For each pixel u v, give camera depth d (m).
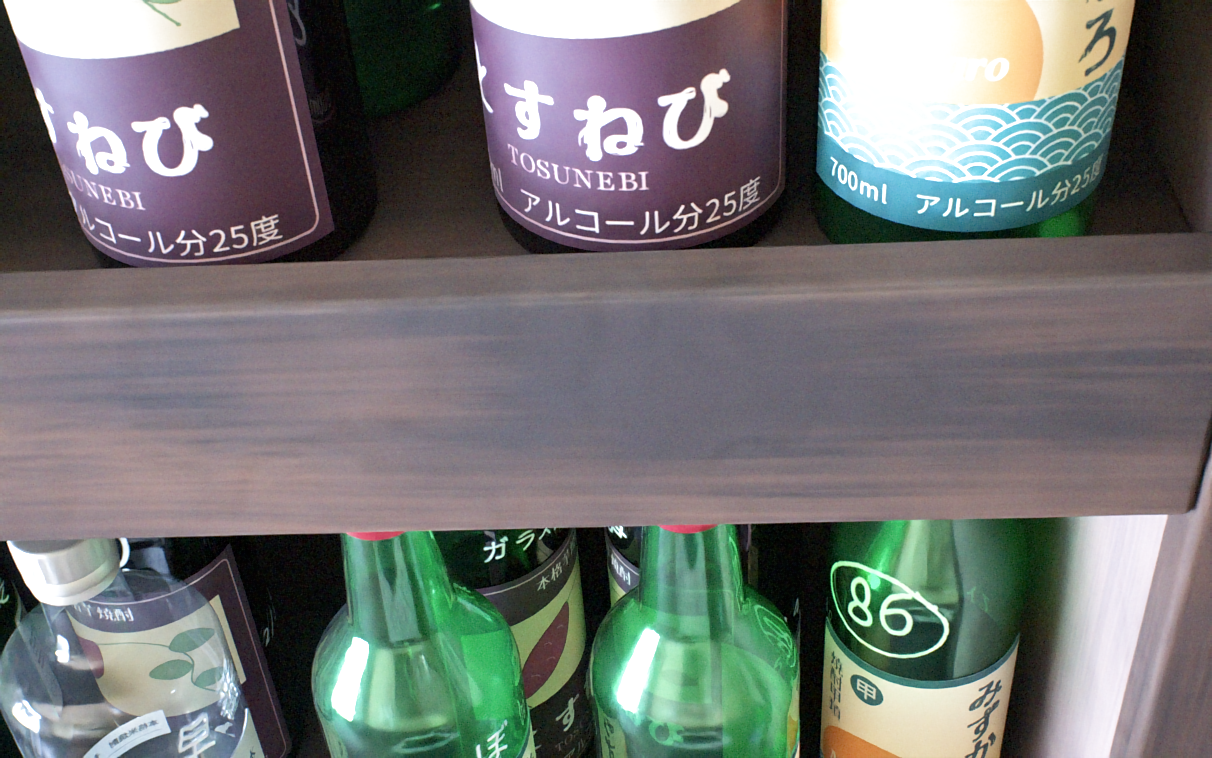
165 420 0.389
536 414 0.384
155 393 0.383
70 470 0.402
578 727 0.696
